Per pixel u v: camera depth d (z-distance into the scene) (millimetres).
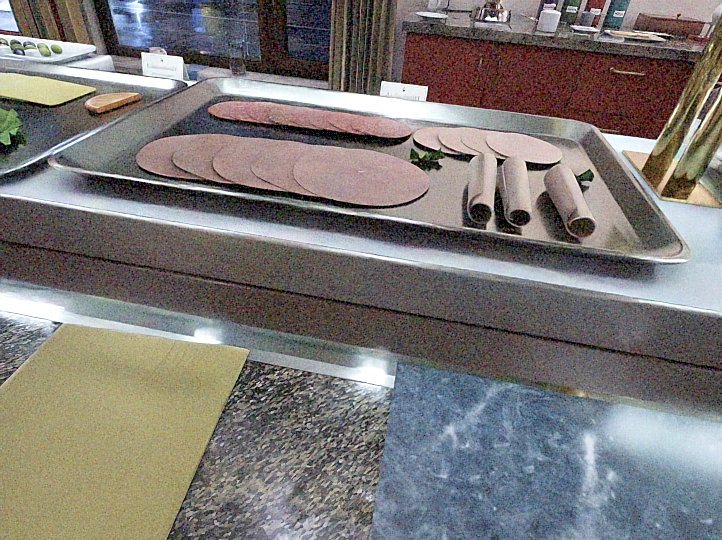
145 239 341
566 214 345
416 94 720
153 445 234
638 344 311
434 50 1911
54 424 240
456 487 227
